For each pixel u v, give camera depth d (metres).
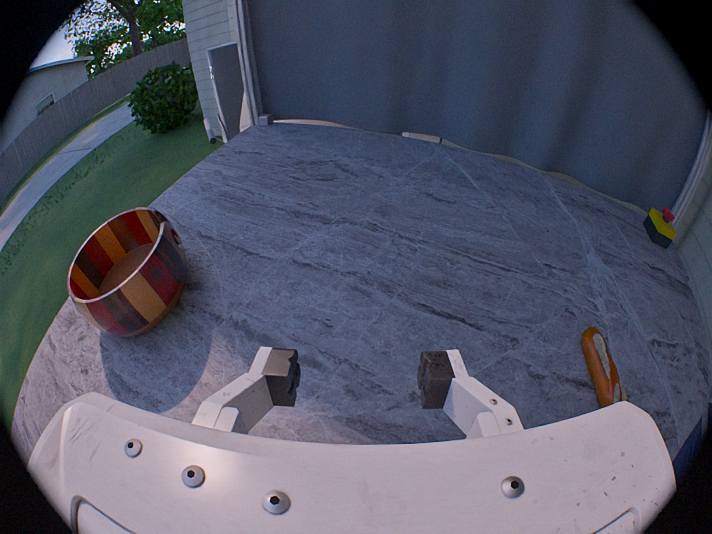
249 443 0.059
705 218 0.484
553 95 0.428
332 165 0.527
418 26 0.436
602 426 0.054
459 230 0.409
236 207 0.447
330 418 0.244
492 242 0.394
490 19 0.361
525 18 0.334
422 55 0.485
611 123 0.401
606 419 0.056
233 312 0.317
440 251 0.381
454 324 0.308
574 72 0.365
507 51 0.400
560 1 0.267
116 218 0.312
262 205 0.448
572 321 0.304
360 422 0.242
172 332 0.296
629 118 0.362
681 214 0.379
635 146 0.396
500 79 0.450
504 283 0.345
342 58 0.530
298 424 0.239
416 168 0.523
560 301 0.324
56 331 0.275
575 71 0.363
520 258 0.374
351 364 0.280
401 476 0.052
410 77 0.530
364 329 0.306
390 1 0.399
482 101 0.497
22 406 0.171
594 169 0.496
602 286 0.339
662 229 0.381
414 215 0.429
